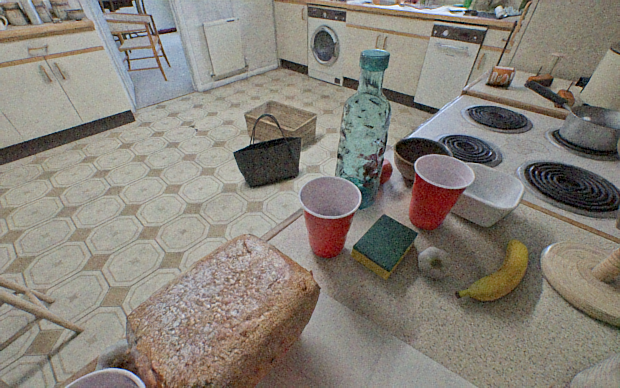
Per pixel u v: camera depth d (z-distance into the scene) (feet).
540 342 1.200
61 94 7.476
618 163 2.306
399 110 9.906
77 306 4.407
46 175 7.036
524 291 1.381
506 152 2.439
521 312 1.301
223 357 0.826
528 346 1.188
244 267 1.093
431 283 1.416
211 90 11.420
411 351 1.173
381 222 1.591
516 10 8.116
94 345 3.966
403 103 10.228
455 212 1.776
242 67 11.963
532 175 2.128
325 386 1.079
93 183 6.784
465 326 1.252
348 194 1.445
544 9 3.514
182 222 5.786
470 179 1.469
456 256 1.542
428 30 8.311
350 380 1.094
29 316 4.287
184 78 12.547
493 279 1.323
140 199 6.335
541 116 2.977
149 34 11.157
